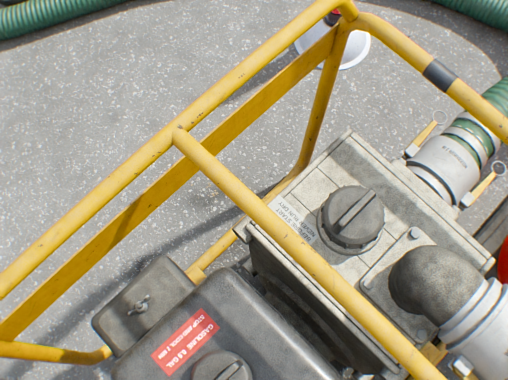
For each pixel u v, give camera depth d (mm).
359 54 1338
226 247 1155
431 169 805
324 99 932
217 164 580
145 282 766
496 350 582
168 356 634
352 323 721
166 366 630
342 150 806
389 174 790
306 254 532
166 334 644
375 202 727
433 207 770
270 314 652
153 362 632
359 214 721
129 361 636
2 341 665
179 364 630
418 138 876
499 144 852
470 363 608
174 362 631
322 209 740
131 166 589
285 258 755
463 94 668
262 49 635
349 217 694
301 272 748
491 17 1308
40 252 561
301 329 862
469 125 845
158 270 771
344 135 815
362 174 792
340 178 791
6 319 634
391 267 731
